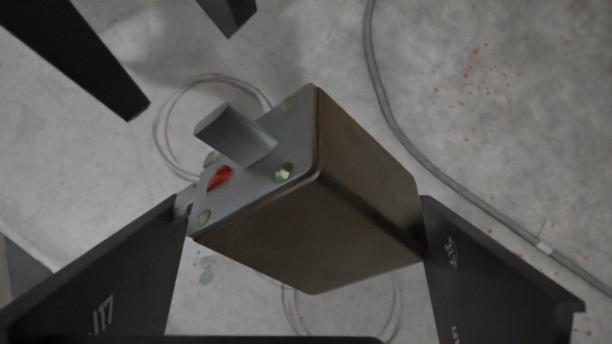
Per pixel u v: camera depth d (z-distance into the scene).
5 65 0.252
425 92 0.268
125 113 0.077
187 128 0.250
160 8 0.270
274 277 0.116
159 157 0.245
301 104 0.093
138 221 0.098
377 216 0.091
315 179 0.079
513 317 0.070
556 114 0.270
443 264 0.105
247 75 0.262
